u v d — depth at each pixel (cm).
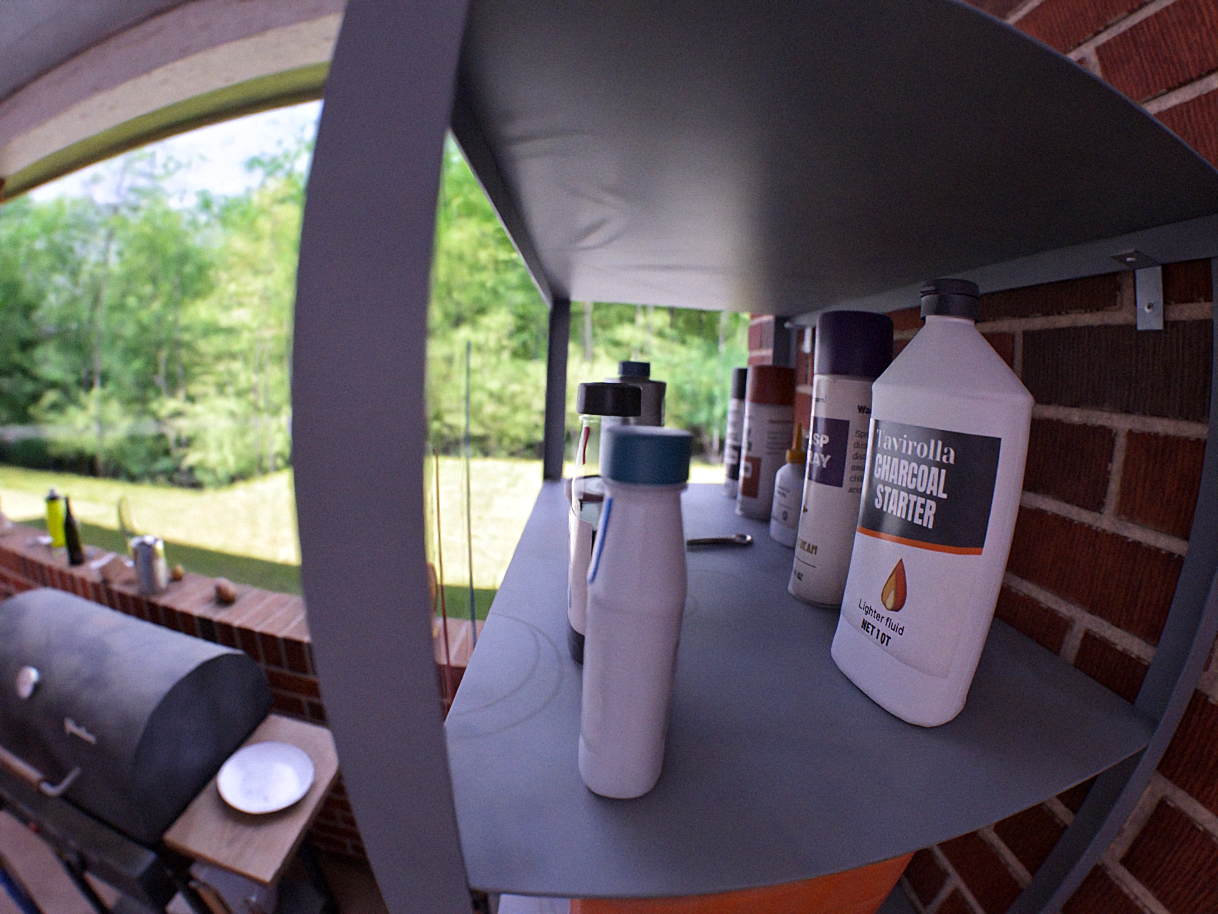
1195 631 12.7
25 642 45.7
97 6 59.0
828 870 12.1
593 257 49.2
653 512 16.6
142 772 40.2
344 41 8.5
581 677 26.0
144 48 72.8
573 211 34.7
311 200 9.0
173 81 82.0
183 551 354.1
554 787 17.3
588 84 17.3
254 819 49.5
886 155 19.6
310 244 9.2
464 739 19.9
